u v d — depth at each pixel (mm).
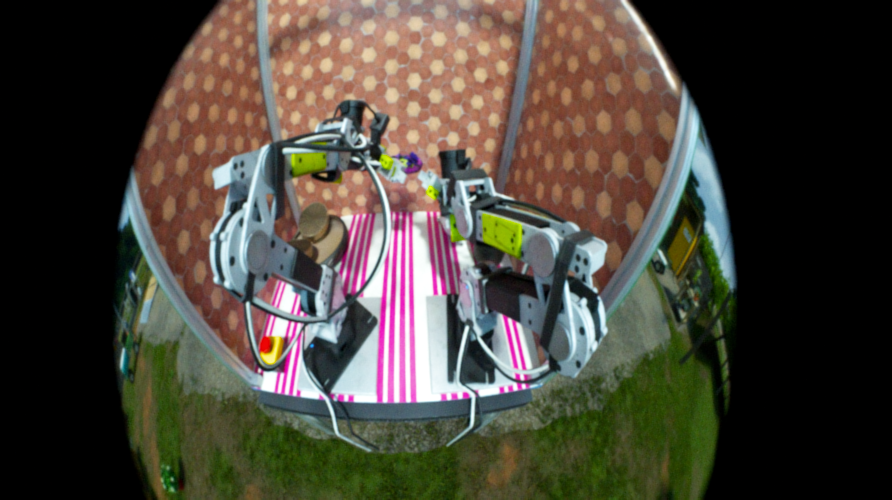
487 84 458
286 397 443
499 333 549
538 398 1180
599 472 883
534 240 209
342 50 349
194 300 227
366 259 671
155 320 1038
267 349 416
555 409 1140
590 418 1088
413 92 484
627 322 1526
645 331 1484
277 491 801
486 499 908
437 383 479
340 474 932
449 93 489
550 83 314
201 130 142
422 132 583
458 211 354
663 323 1590
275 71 313
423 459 1014
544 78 329
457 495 923
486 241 308
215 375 1037
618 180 204
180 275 175
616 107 149
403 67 424
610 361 1301
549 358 236
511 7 246
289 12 178
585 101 225
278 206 191
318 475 908
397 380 491
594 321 177
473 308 405
